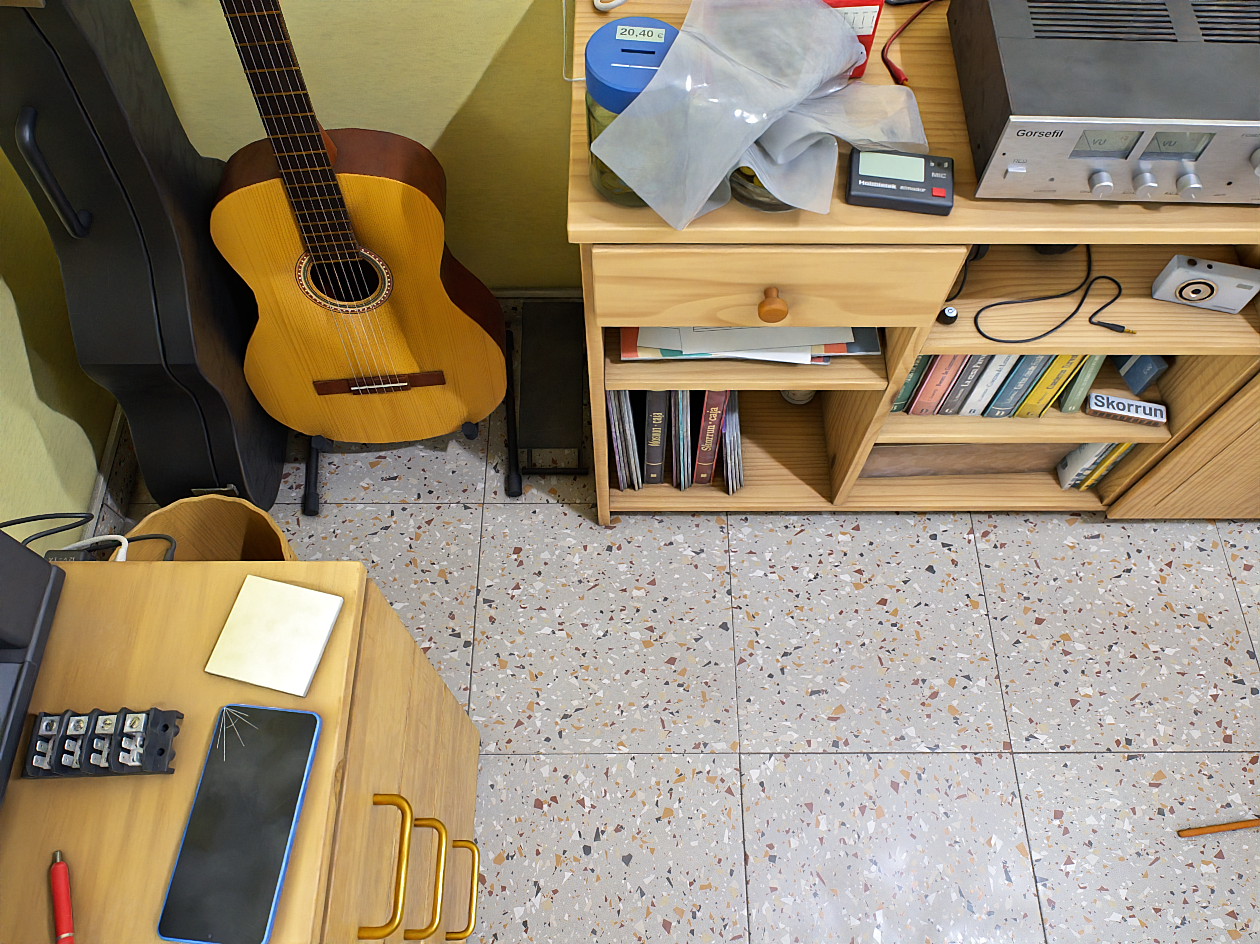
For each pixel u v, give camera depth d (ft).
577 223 2.927
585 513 5.135
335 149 3.738
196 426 4.239
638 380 3.826
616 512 5.139
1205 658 4.804
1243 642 4.842
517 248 5.140
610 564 5.006
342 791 2.254
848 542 5.072
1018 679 4.748
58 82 2.954
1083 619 4.890
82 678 2.287
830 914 4.266
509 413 5.336
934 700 4.699
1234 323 3.655
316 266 3.942
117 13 3.027
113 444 4.986
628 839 4.400
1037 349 3.619
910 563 5.021
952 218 2.948
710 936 4.223
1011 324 3.645
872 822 4.441
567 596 4.925
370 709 2.478
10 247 4.204
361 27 3.895
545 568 4.993
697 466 4.766
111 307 3.645
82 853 2.113
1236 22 2.870
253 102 4.240
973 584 4.971
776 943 4.212
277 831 2.109
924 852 4.385
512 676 4.736
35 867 2.099
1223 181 2.858
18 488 4.259
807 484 4.939
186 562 2.422
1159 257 3.796
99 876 2.092
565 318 5.091
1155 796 4.504
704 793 4.494
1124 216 2.957
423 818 2.997
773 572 4.993
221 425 4.252
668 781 4.517
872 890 4.311
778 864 4.357
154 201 3.418
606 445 4.284
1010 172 2.826
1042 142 2.736
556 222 4.956
